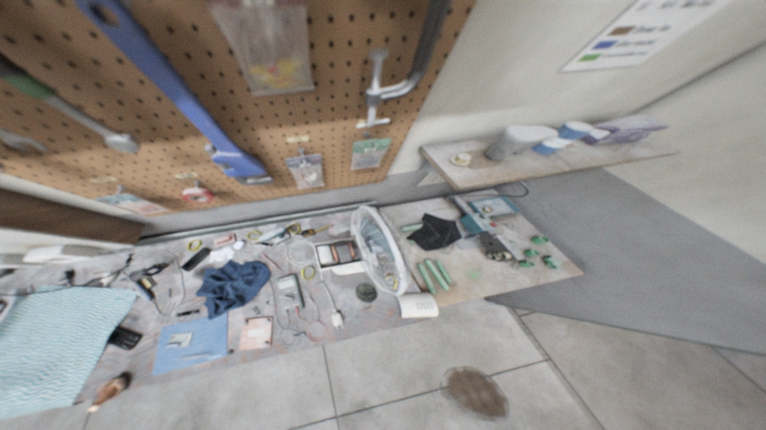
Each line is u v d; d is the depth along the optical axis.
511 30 0.266
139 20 0.178
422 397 1.029
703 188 0.477
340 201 0.789
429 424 0.970
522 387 1.045
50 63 0.195
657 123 0.441
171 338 0.570
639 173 0.563
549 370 1.085
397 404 1.015
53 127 0.258
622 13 0.272
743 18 0.317
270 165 0.431
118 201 0.399
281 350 0.556
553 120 0.505
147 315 0.618
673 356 1.112
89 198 0.423
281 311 0.618
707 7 0.285
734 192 0.443
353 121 0.350
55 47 0.184
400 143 0.444
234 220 0.771
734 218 0.451
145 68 0.179
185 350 0.558
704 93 0.446
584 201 0.695
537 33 0.277
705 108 0.449
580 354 1.126
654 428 0.947
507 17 0.250
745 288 0.460
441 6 0.174
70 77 0.209
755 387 1.027
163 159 0.352
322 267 0.497
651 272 0.591
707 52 0.375
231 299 0.618
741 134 0.420
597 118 0.538
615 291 0.680
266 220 0.771
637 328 0.652
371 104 0.264
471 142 0.505
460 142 0.506
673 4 0.271
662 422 0.958
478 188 0.986
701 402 0.997
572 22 0.271
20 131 0.255
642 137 0.470
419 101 0.334
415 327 1.224
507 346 1.155
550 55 0.316
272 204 0.688
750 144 0.414
